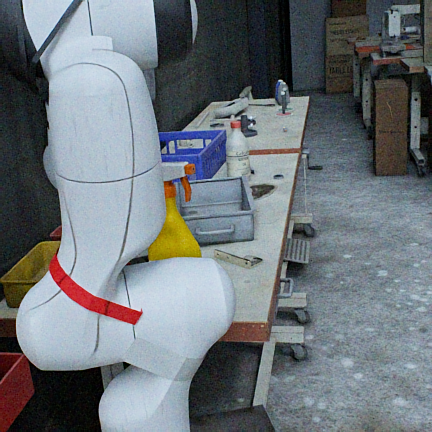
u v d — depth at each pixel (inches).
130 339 26.42
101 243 24.14
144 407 27.84
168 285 26.91
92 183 23.00
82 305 25.11
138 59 24.71
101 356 26.53
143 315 26.37
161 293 26.71
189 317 26.79
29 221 55.83
